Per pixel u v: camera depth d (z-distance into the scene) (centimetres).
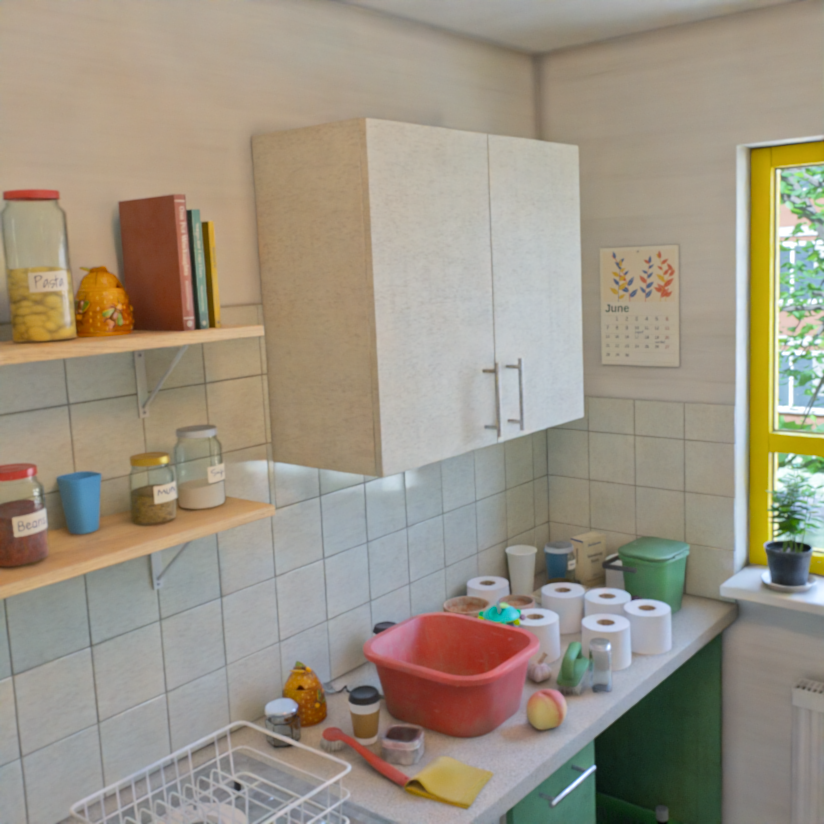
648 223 264.4
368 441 187.8
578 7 228.6
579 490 289.0
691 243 257.4
